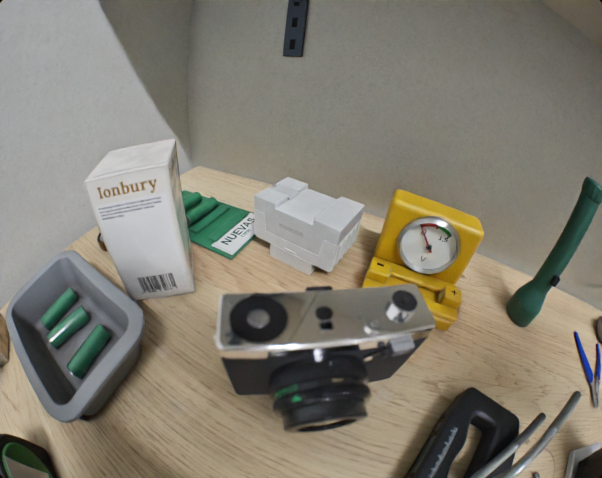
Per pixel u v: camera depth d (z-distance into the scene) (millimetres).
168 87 307
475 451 96
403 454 108
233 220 280
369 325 112
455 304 183
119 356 107
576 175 162
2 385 59
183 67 311
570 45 76
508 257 270
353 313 119
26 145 134
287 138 330
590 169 143
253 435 118
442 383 150
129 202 136
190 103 359
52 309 134
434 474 81
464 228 179
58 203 207
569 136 147
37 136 146
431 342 181
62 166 198
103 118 230
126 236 148
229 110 339
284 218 216
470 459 93
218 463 99
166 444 100
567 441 59
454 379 151
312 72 264
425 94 225
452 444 95
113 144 263
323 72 259
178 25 252
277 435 120
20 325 99
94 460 68
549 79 129
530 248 245
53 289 148
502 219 252
